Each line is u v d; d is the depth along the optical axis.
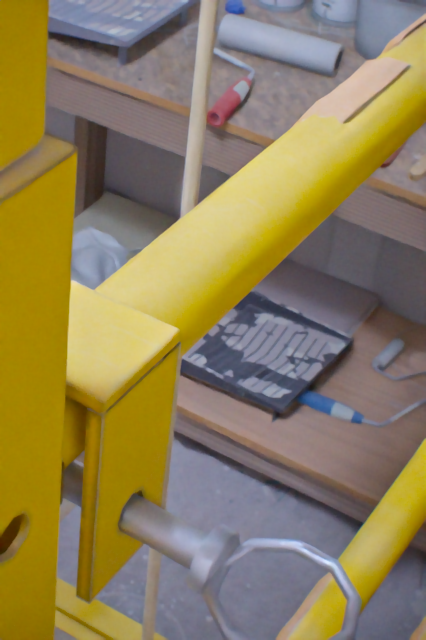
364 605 0.678
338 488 2.535
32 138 0.227
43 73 0.223
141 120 2.369
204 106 0.952
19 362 0.245
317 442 2.613
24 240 0.230
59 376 0.262
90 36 2.365
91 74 2.368
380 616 2.507
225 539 0.304
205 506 2.719
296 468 2.574
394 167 2.161
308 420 2.664
